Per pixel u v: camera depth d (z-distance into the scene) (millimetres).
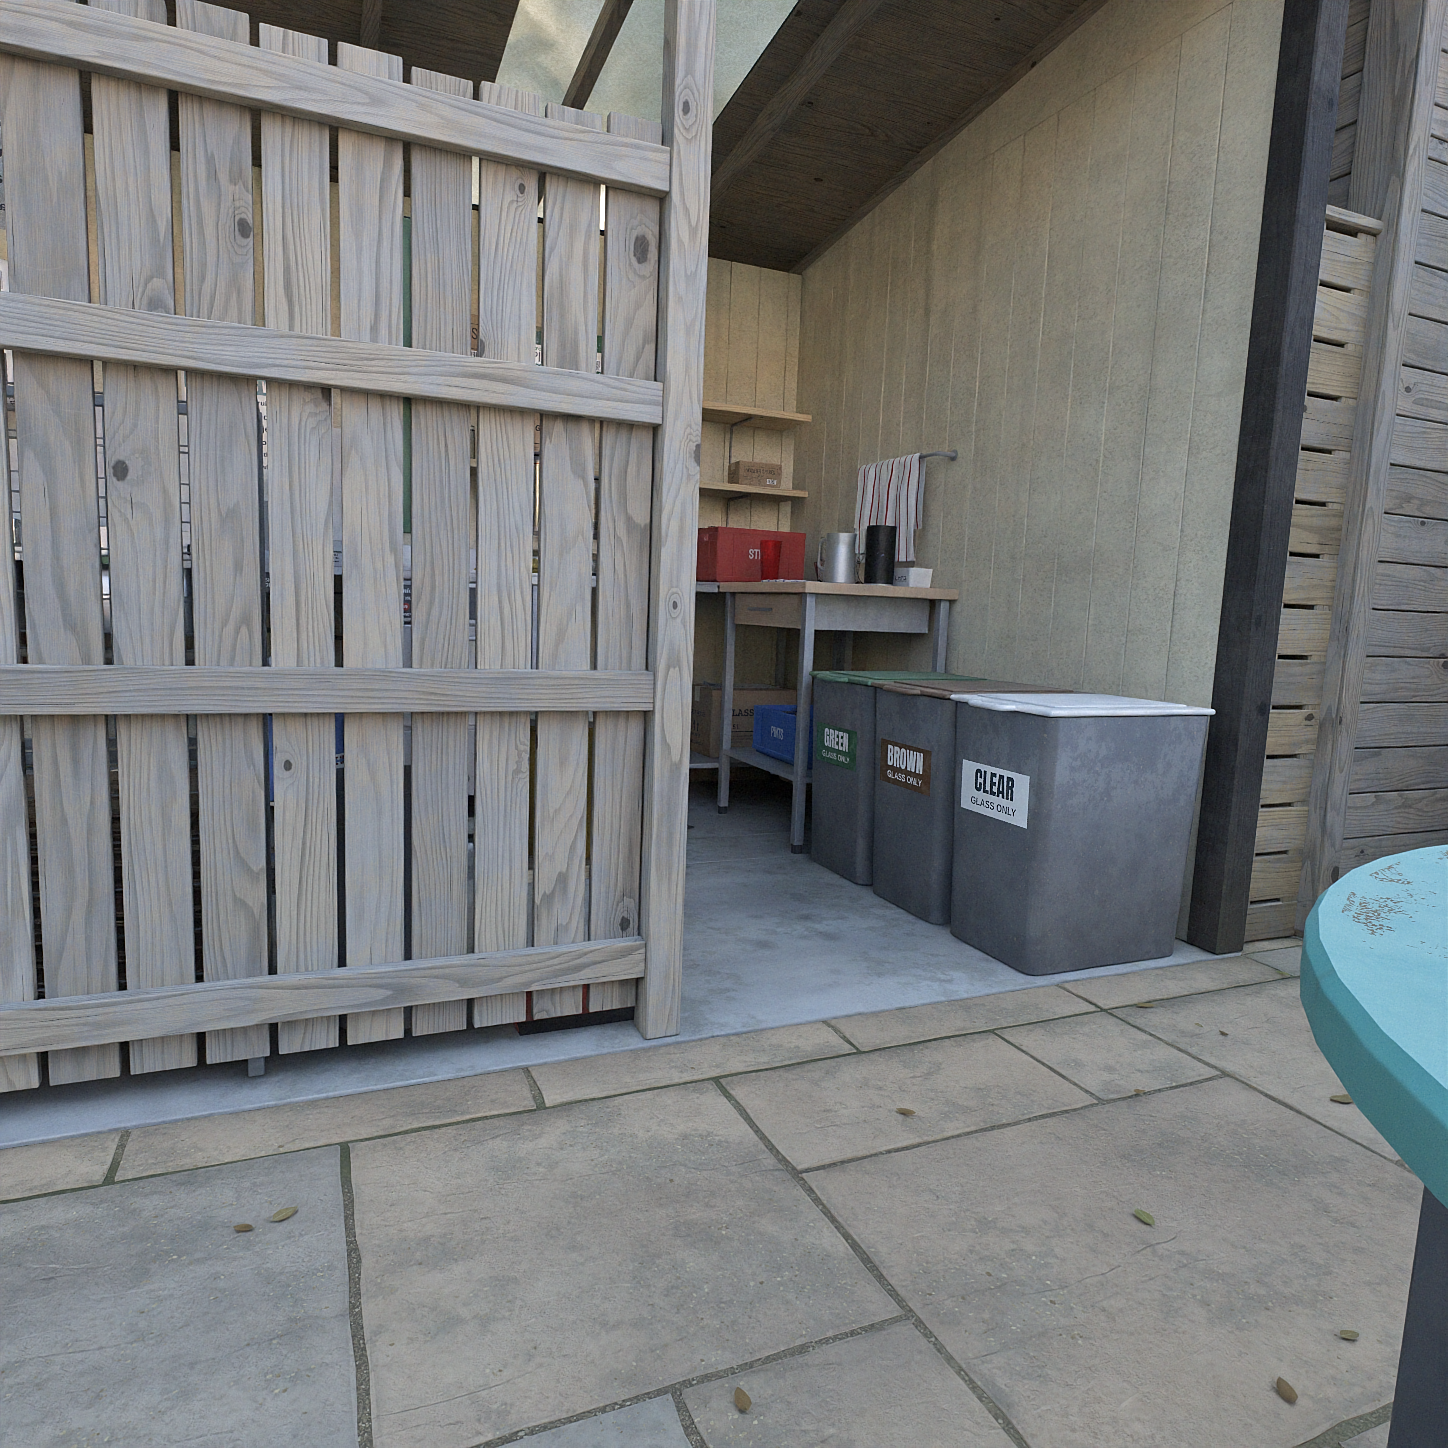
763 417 4083
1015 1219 1315
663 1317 1108
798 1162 1426
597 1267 1186
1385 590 2455
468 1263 1183
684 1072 1685
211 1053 1538
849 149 3499
